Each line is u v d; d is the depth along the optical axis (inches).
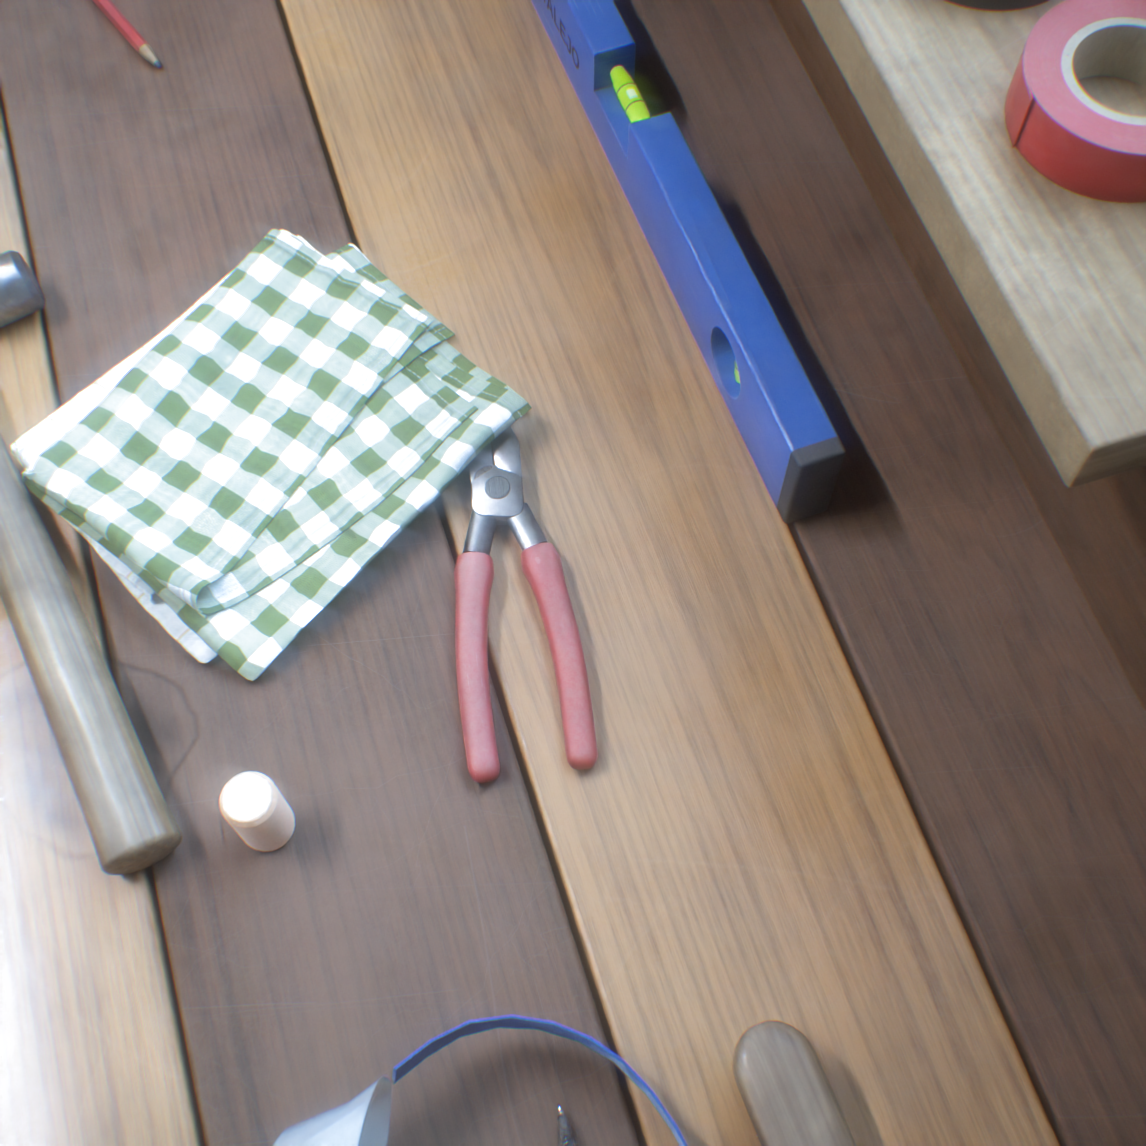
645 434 25.45
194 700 23.36
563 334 26.41
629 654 23.61
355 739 23.03
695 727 23.04
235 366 25.35
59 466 23.96
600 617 23.91
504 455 24.67
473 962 21.46
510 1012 21.13
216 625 23.33
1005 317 15.13
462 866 22.10
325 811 22.51
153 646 23.79
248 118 28.82
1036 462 24.12
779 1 29.34
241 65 29.45
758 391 23.55
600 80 27.35
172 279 27.09
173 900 21.93
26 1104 20.67
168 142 28.57
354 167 28.23
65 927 21.78
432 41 29.67
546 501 24.89
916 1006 21.09
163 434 24.71
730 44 29.52
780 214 27.57
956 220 15.59
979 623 23.76
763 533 24.55
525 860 22.12
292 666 23.60
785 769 22.71
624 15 29.92
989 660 23.47
